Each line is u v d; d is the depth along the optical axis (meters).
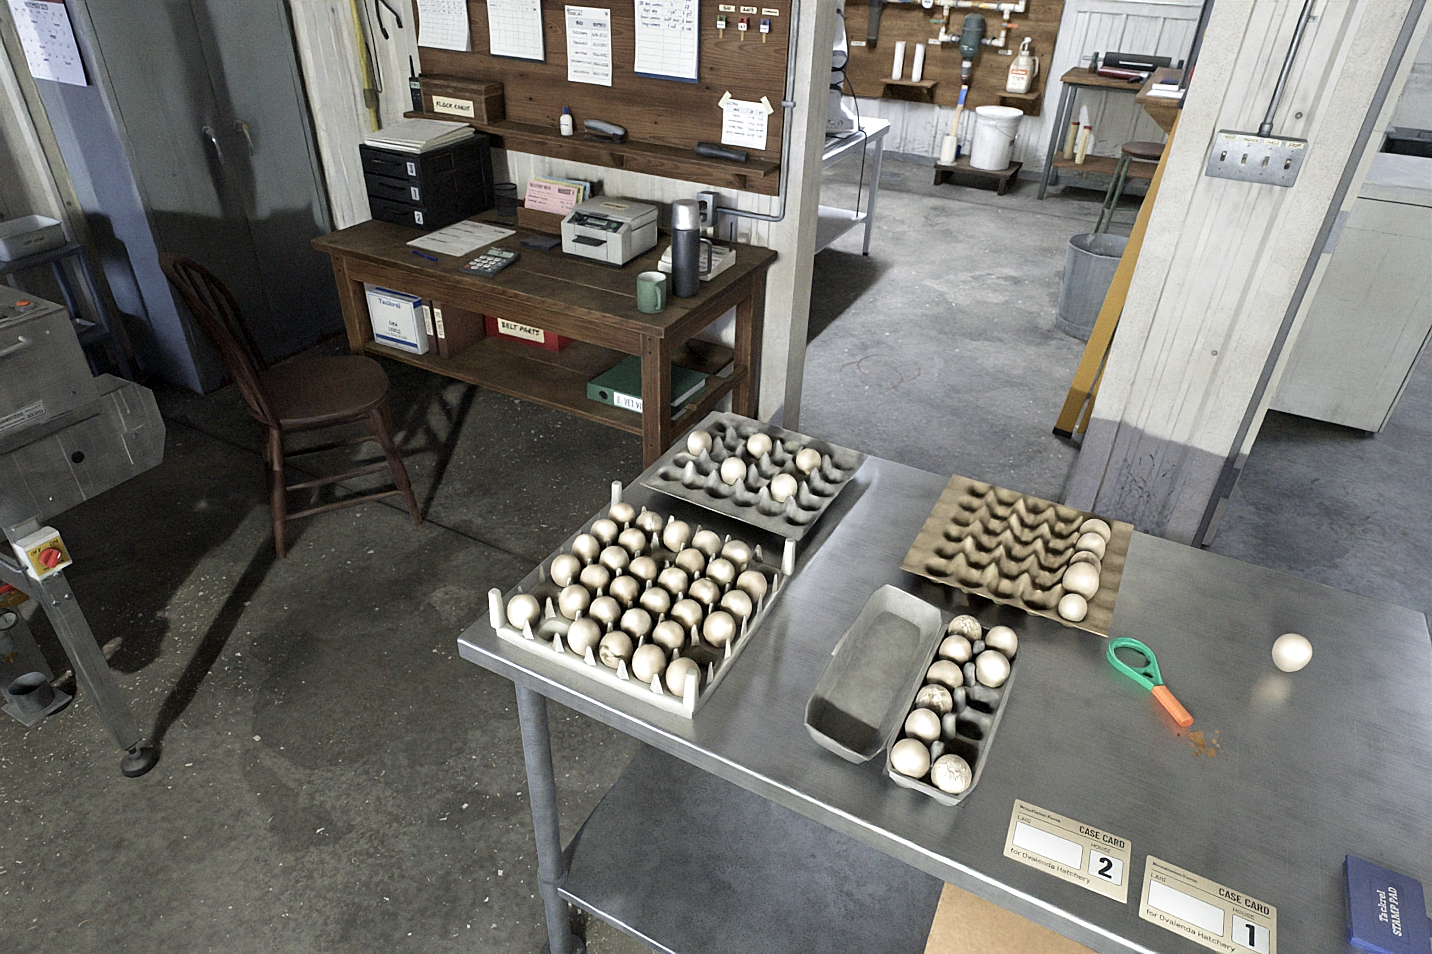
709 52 2.684
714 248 2.742
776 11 2.533
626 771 1.759
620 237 2.642
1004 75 6.331
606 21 2.793
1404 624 1.292
